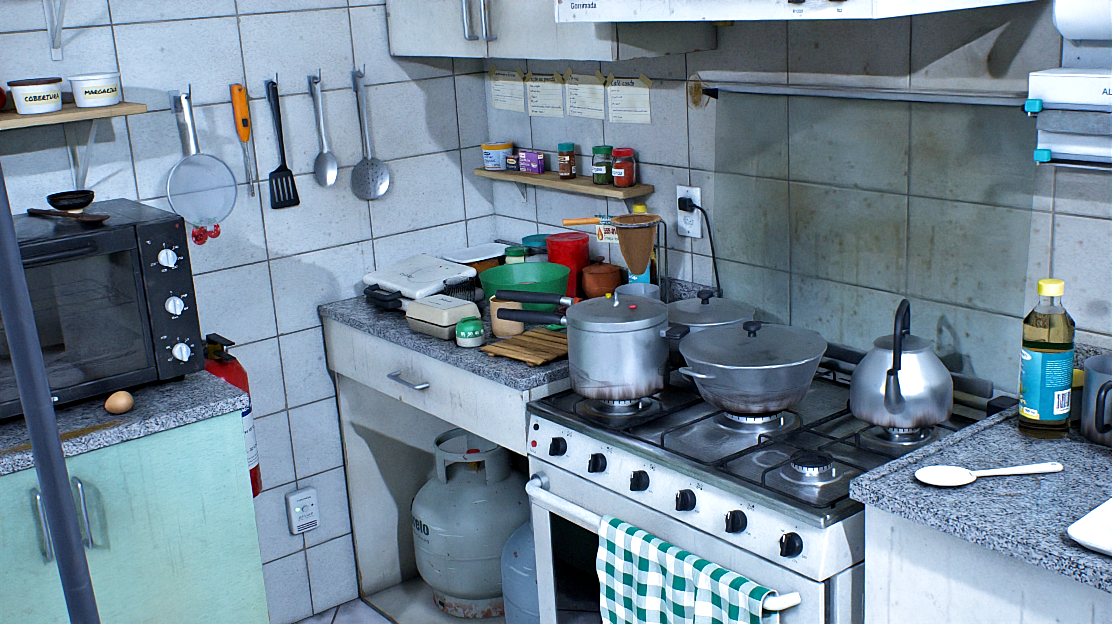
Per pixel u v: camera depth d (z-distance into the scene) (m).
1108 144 1.922
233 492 2.464
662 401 2.445
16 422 2.349
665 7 2.098
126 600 2.363
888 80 2.318
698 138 2.755
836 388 2.456
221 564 2.475
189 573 2.435
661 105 2.828
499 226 3.462
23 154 2.659
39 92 2.471
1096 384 1.907
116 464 2.303
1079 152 1.962
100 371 2.391
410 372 2.848
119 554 2.338
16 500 2.200
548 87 3.146
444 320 2.754
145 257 2.402
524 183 3.315
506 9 2.720
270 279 3.074
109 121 2.760
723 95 2.666
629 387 2.331
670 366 2.655
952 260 2.290
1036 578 1.661
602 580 2.272
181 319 2.470
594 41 2.507
